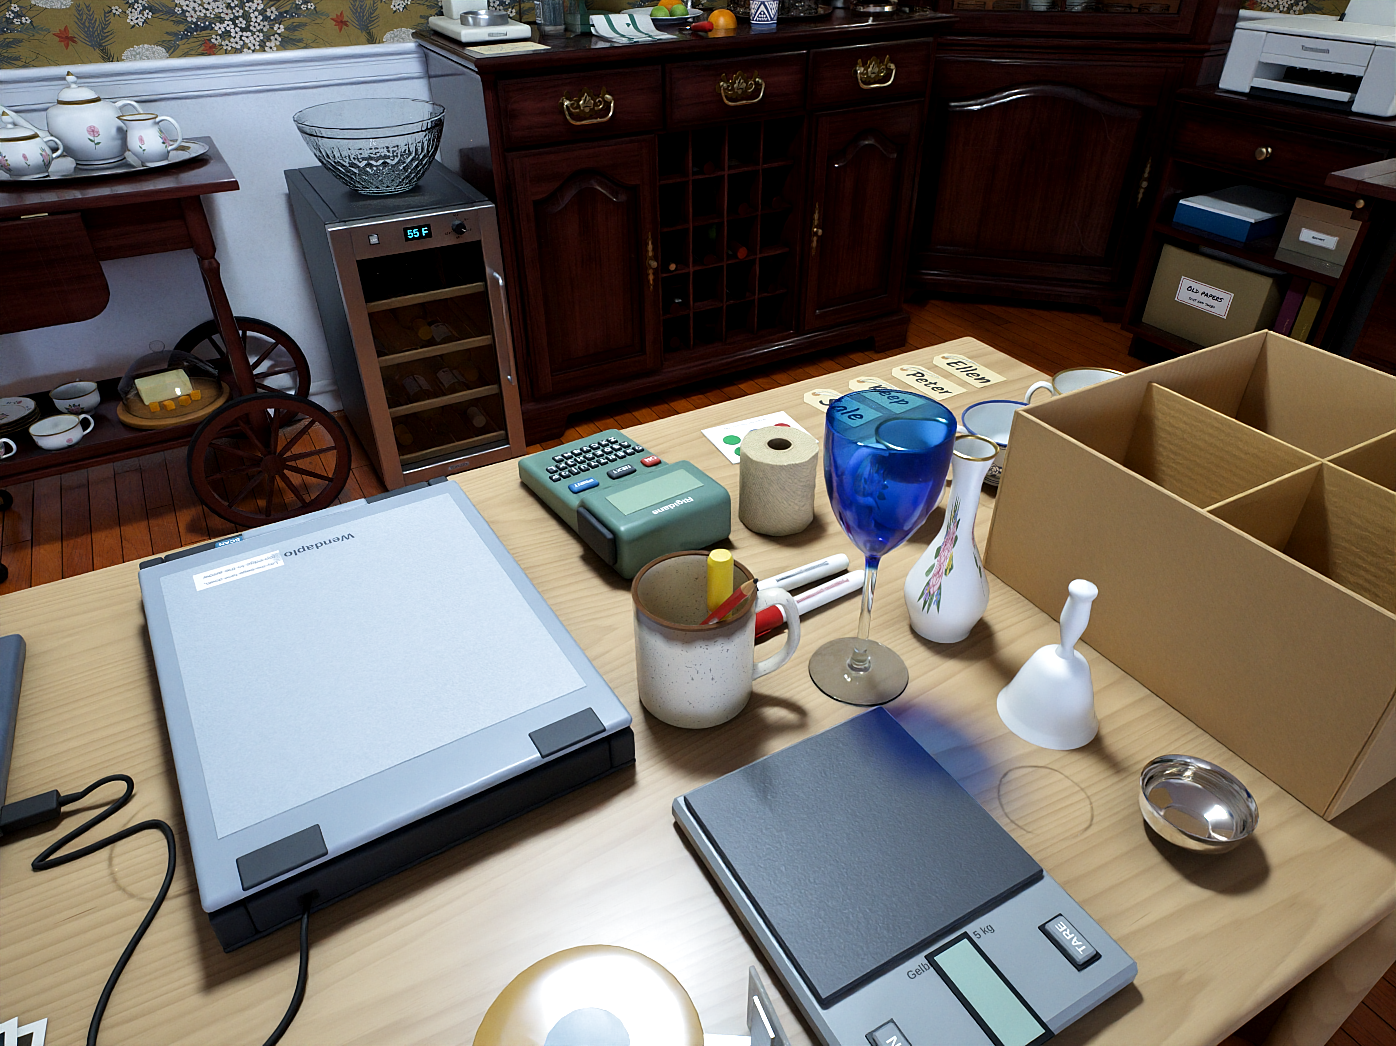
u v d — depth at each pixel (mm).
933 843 542
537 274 2214
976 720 653
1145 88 2691
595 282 2301
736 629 602
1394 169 1760
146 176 1805
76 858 566
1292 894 543
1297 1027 952
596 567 799
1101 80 2708
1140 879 551
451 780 554
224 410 1952
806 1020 484
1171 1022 483
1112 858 562
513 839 574
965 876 524
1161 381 786
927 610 698
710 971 505
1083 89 2742
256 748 575
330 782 553
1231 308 2543
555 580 784
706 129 2716
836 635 726
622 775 615
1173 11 2762
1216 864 559
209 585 706
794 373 2797
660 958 511
